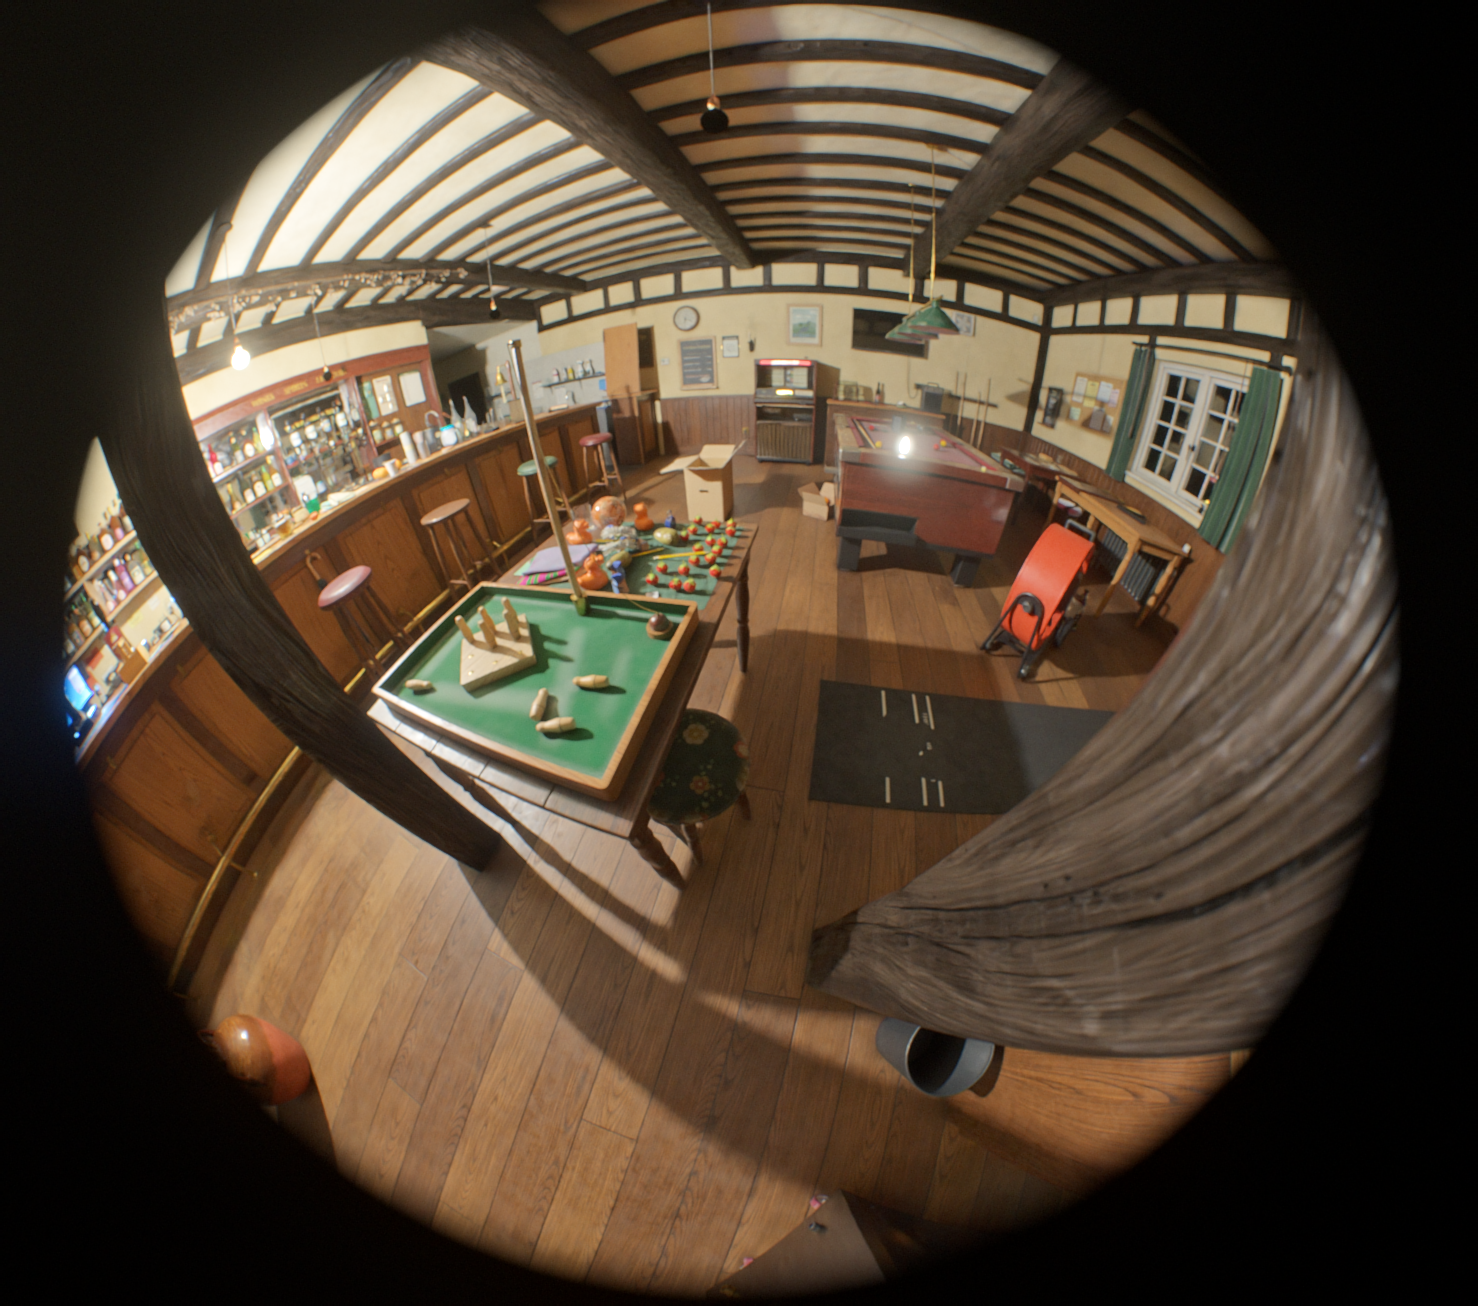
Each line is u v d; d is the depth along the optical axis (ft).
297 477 5.594
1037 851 0.525
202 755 1.687
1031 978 0.369
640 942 2.766
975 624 6.288
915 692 5.101
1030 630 4.588
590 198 4.724
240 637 0.970
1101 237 2.762
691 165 4.016
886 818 3.697
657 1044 1.974
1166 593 5.346
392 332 6.840
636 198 5.298
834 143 3.035
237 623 0.945
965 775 3.966
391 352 6.821
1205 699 0.228
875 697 5.083
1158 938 0.173
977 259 7.179
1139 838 0.286
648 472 14.830
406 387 8.354
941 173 3.157
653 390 14.779
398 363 7.301
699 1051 1.938
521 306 11.879
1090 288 5.173
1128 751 0.362
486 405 16.816
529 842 3.517
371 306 5.530
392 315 6.457
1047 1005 0.292
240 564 0.927
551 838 3.584
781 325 12.198
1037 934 0.418
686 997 2.355
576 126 1.790
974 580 7.522
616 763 1.683
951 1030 0.511
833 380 13.339
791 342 12.590
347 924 2.145
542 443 9.376
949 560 8.241
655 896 3.150
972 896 0.703
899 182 4.043
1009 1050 1.100
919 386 12.441
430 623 6.765
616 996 2.317
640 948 2.718
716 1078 1.727
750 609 6.833
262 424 3.888
